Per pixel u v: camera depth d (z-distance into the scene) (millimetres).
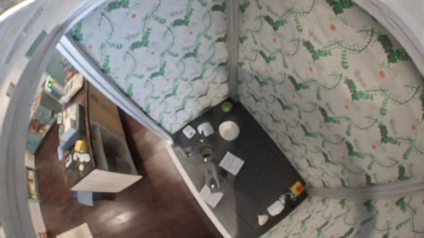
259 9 384
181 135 995
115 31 310
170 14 378
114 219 1494
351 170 365
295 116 573
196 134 988
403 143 132
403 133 130
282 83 535
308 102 456
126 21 309
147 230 1442
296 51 377
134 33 357
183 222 1488
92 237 1302
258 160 876
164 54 495
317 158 557
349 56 223
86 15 209
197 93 822
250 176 840
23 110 58
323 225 373
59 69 2149
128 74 459
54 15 1112
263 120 890
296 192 713
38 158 2041
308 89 424
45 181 1732
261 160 873
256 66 624
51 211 1392
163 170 1791
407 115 111
